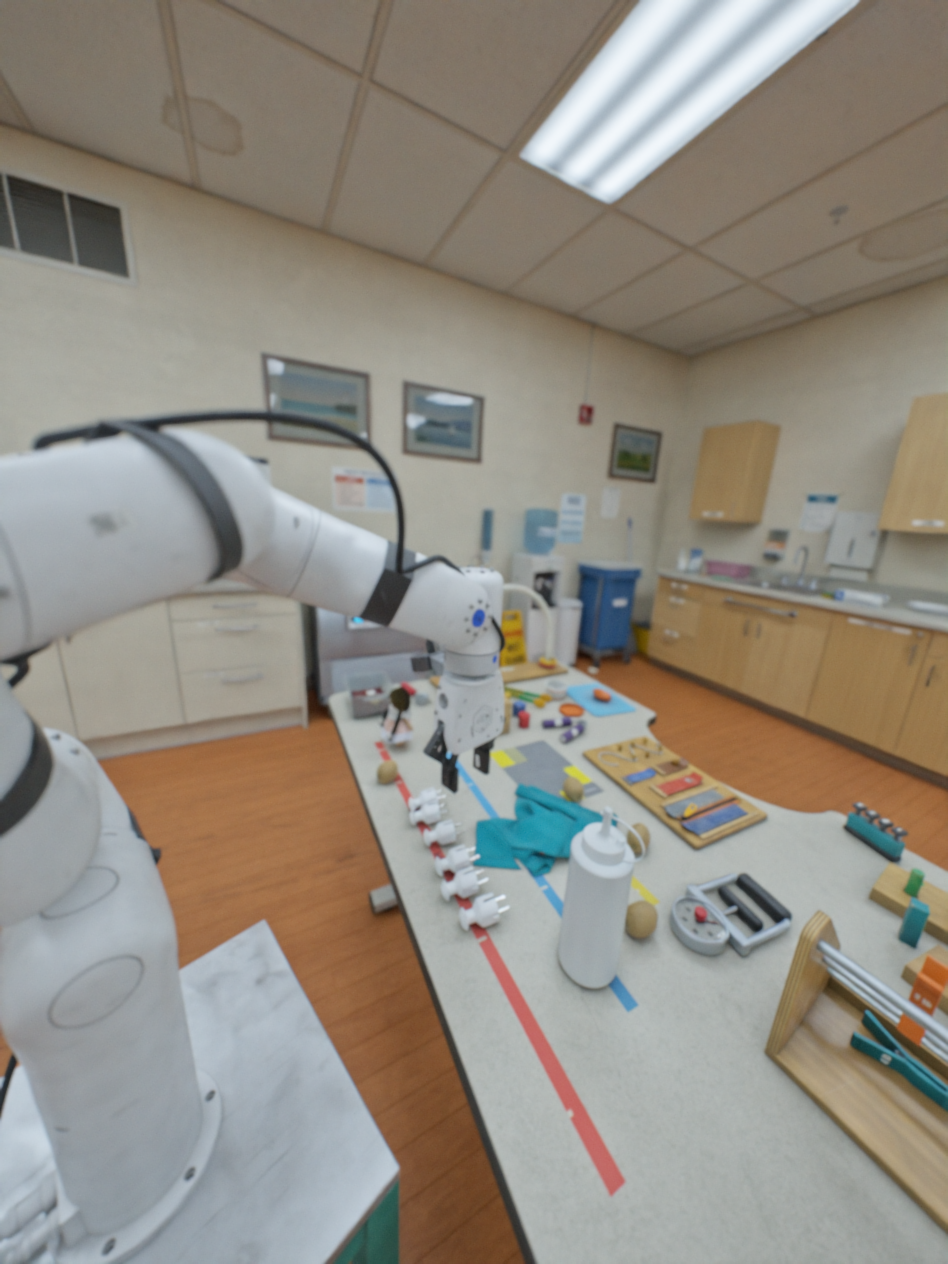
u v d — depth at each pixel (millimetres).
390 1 1312
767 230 2242
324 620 2492
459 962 573
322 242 2486
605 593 3705
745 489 3364
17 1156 395
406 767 991
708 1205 382
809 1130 433
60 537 199
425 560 388
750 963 594
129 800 1886
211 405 2428
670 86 1521
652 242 2394
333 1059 477
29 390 2081
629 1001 539
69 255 2161
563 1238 360
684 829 825
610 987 554
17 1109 425
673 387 4030
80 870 293
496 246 2512
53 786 280
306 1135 419
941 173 1826
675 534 4314
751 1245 362
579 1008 528
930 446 2419
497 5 1310
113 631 2009
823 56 1399
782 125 1649
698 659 3515
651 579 4541
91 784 324
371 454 272
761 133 1688
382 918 1417
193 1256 349
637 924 604
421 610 394
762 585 3414
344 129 1781
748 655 3152
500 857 747
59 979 280
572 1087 455
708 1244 361
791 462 3342
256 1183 388
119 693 2079
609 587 3699
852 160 1781
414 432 2990
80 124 1832
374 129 1772
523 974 563
